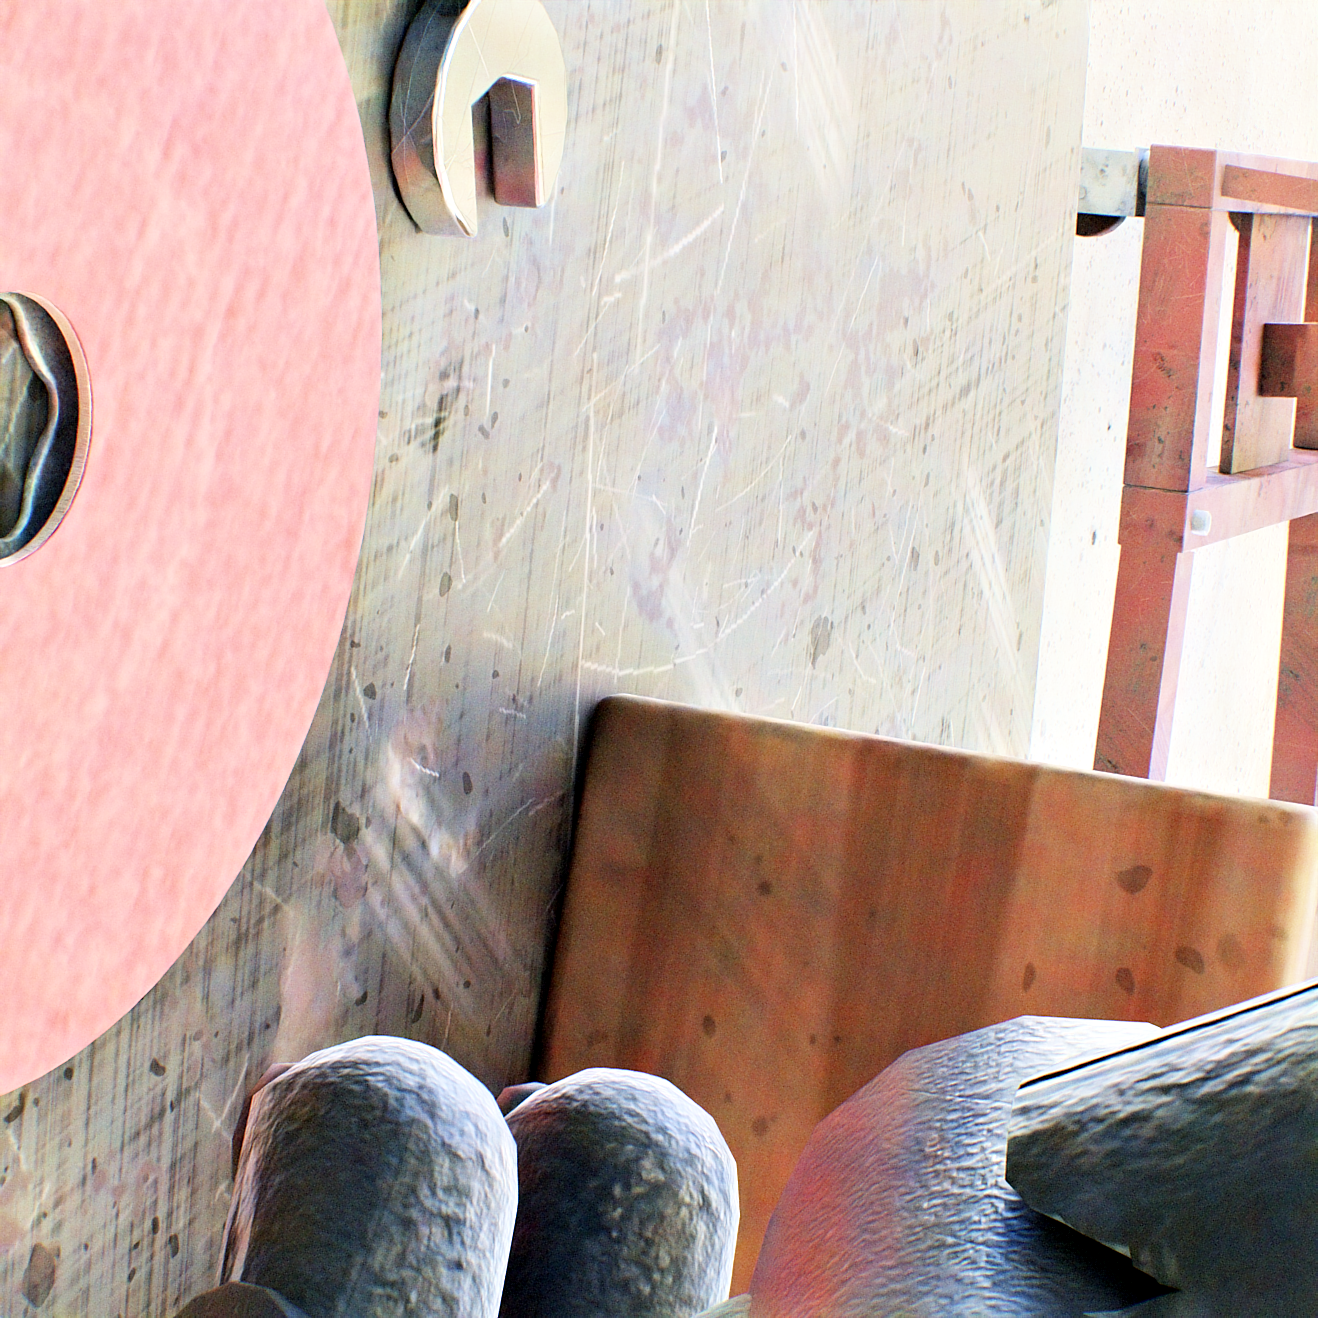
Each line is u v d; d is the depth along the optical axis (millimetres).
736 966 344
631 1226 166
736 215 373
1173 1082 91
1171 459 2932
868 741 340
